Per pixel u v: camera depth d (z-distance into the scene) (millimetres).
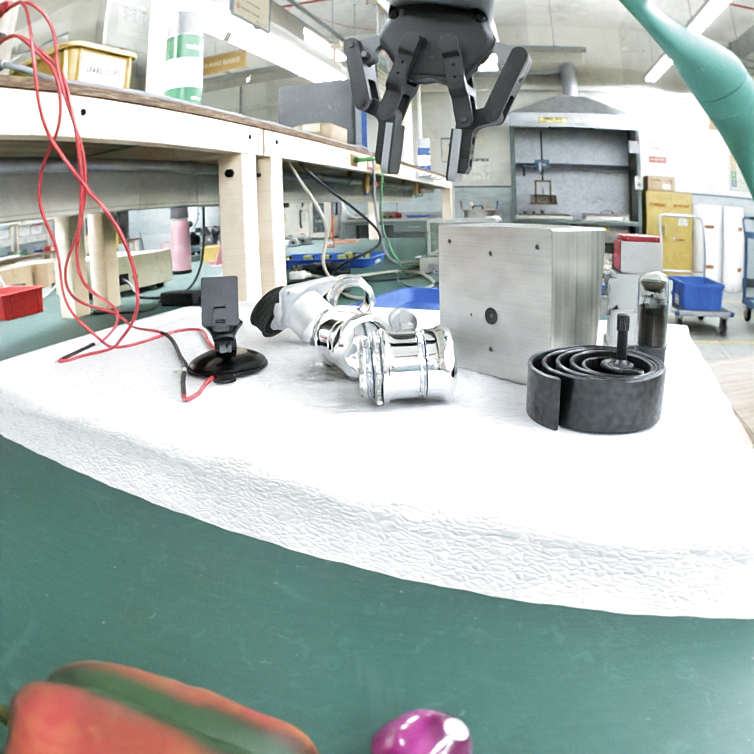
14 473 374
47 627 210
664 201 6170
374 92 407
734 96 573
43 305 1308
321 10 5941
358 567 288
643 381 354
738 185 6326
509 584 256
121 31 1221
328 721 178
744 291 4400
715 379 462
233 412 434
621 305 570
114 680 118
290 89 1980
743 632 195
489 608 248
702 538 218
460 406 436
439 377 420
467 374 517
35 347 822
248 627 235
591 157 6713
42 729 84
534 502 259
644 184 6490
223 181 931
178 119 720
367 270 1701
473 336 518
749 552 208
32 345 837
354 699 191
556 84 6646
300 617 245
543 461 333
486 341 506
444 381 420
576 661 204
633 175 6450
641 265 557
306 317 625
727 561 213
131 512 336
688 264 6255
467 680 200
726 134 632
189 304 1158
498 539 258
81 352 639
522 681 196
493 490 303
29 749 77
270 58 2583
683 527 225
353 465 340
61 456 402
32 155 826
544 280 445
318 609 252
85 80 546
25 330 974
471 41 358
